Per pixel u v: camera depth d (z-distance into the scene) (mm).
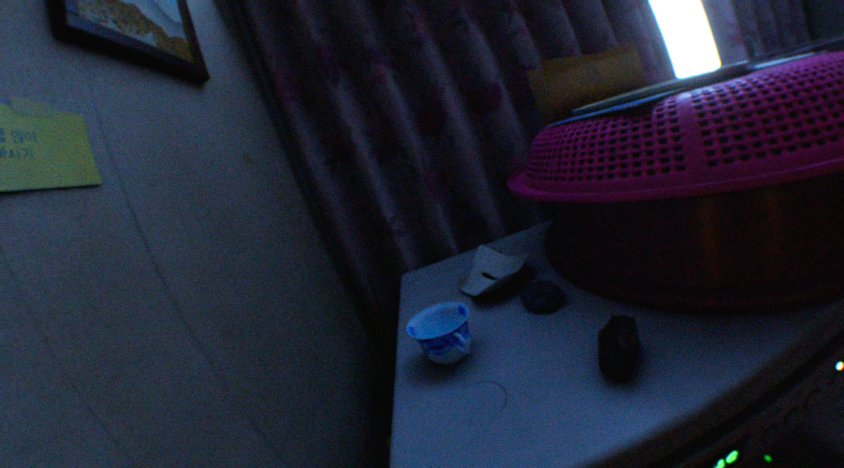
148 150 329
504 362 372
